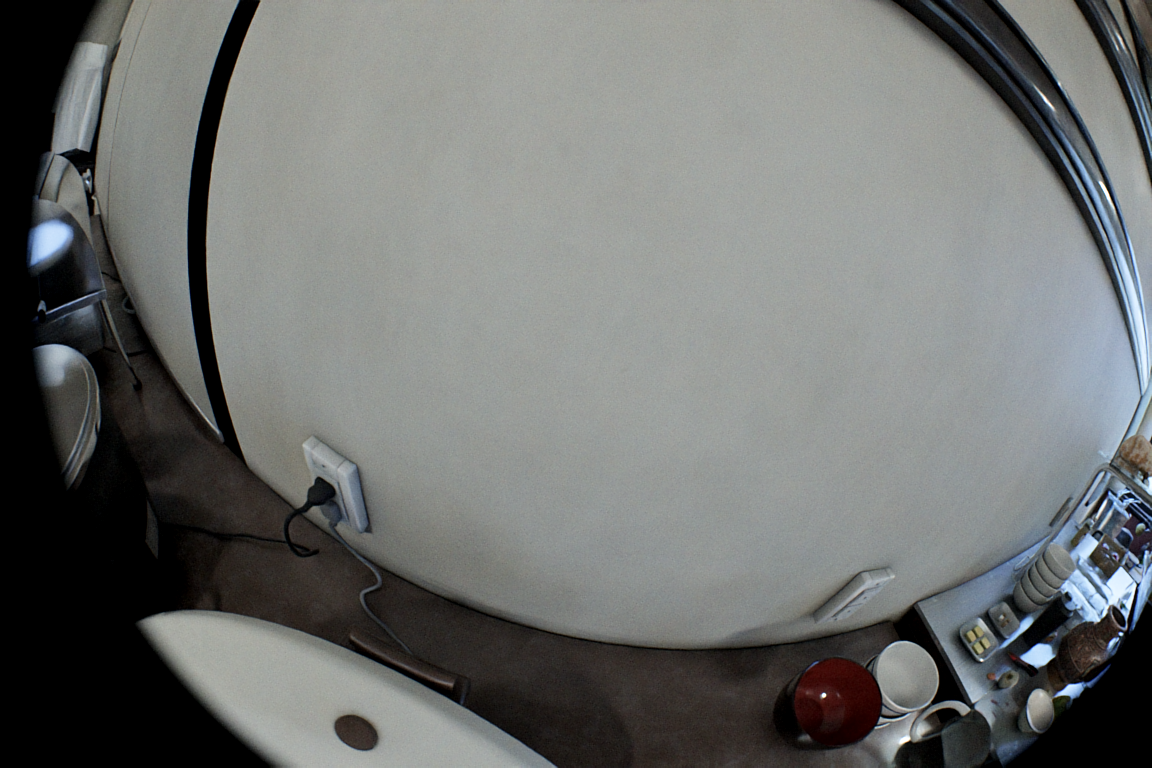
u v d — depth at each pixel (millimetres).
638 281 218
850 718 99
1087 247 210
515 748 64
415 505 266
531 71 190
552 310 222
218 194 196
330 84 184
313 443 243
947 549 315
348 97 188
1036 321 229
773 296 220
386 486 262
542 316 223
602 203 208
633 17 183
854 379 235
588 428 240
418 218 209
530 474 251
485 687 199
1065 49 151
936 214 208
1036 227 207
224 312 225
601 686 249
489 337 226
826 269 217
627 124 198
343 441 252
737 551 275
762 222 211
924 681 118
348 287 219
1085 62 147
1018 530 353
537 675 243
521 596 299
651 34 186
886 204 207
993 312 225
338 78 183
